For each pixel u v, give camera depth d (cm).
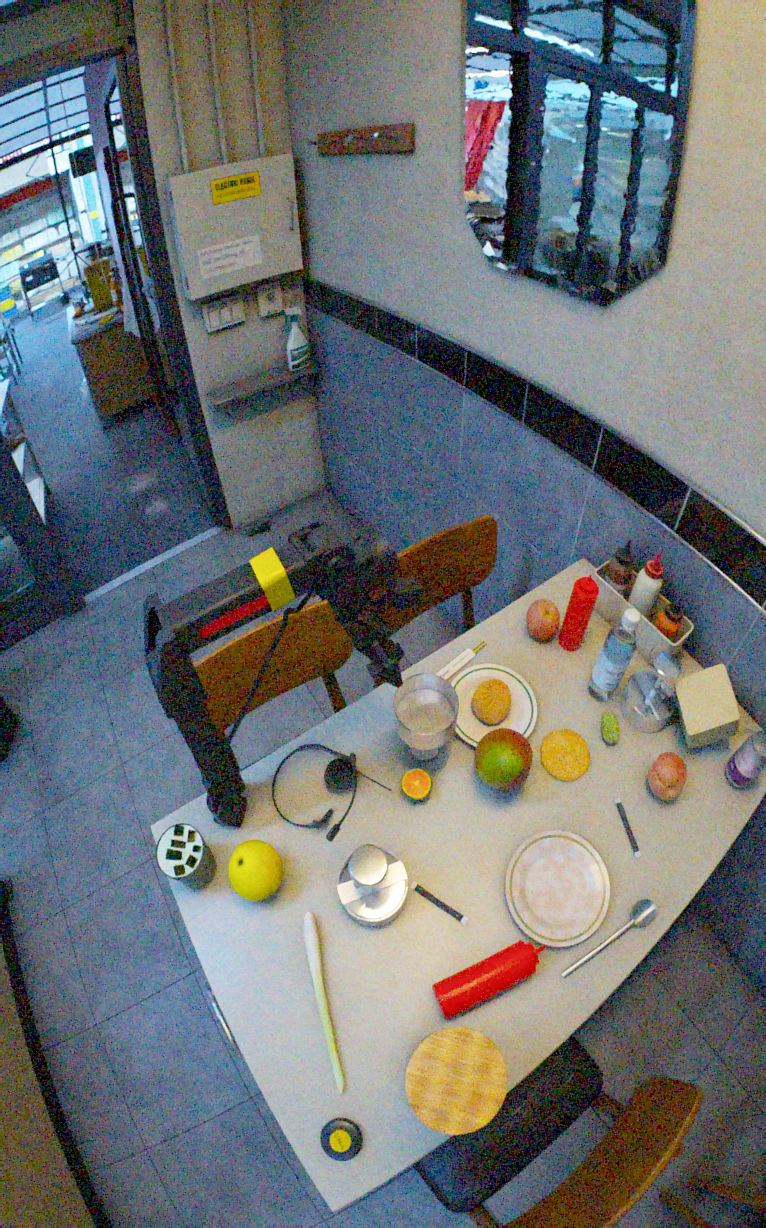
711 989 120.5
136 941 136.1
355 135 118.4
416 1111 38.1
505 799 88.9
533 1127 73.9
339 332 187.2
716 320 69.4
